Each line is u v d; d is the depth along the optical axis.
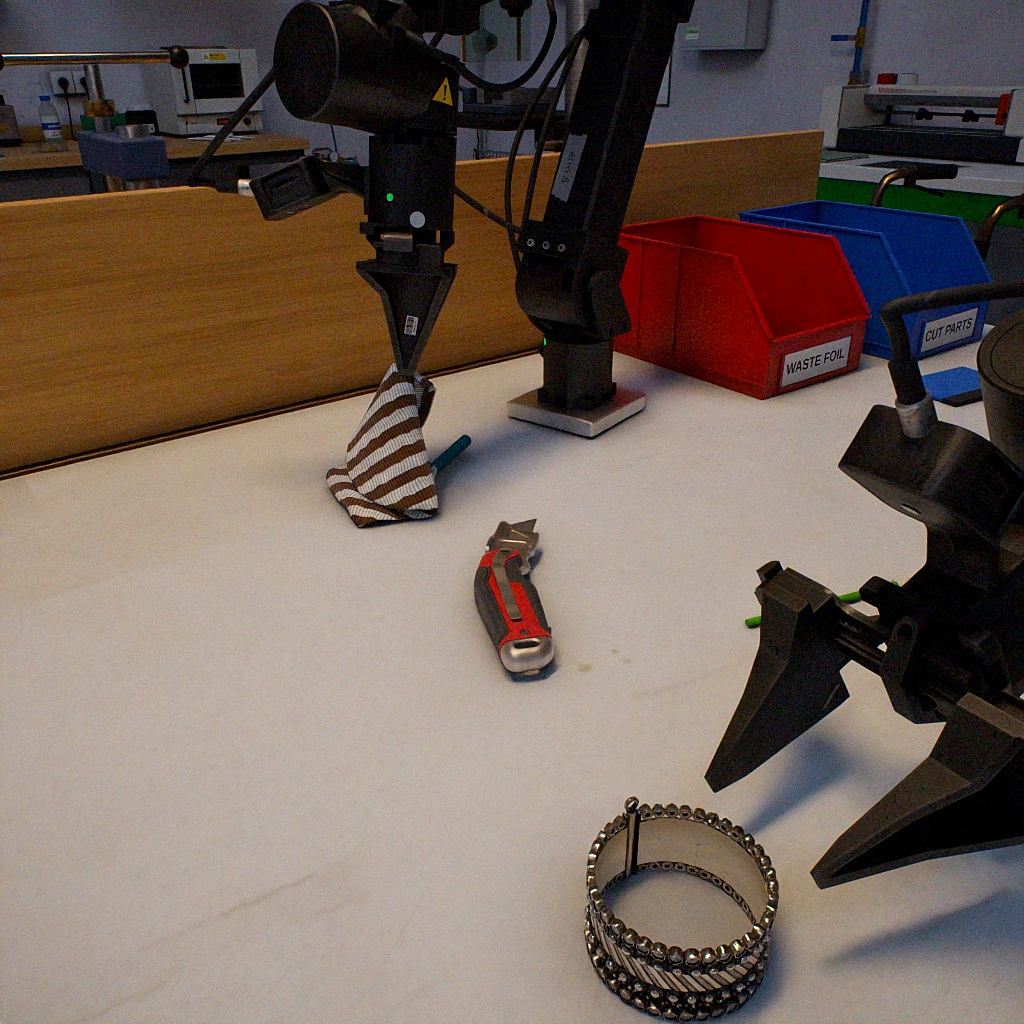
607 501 0.661
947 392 0.848
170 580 0.570
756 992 0.314
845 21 3.215
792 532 0.614
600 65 0.714
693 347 0.899
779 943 0.332
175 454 0.753
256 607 0.540
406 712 0.452
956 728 0.297
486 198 0.902
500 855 0.370
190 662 0.492
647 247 0.911
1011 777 0.304
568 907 0.347
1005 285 0.269
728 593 0.546
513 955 0.329
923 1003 0.310
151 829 0.385
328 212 0.809
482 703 0.457
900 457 0.297
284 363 0.836
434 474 0.675
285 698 0.463
